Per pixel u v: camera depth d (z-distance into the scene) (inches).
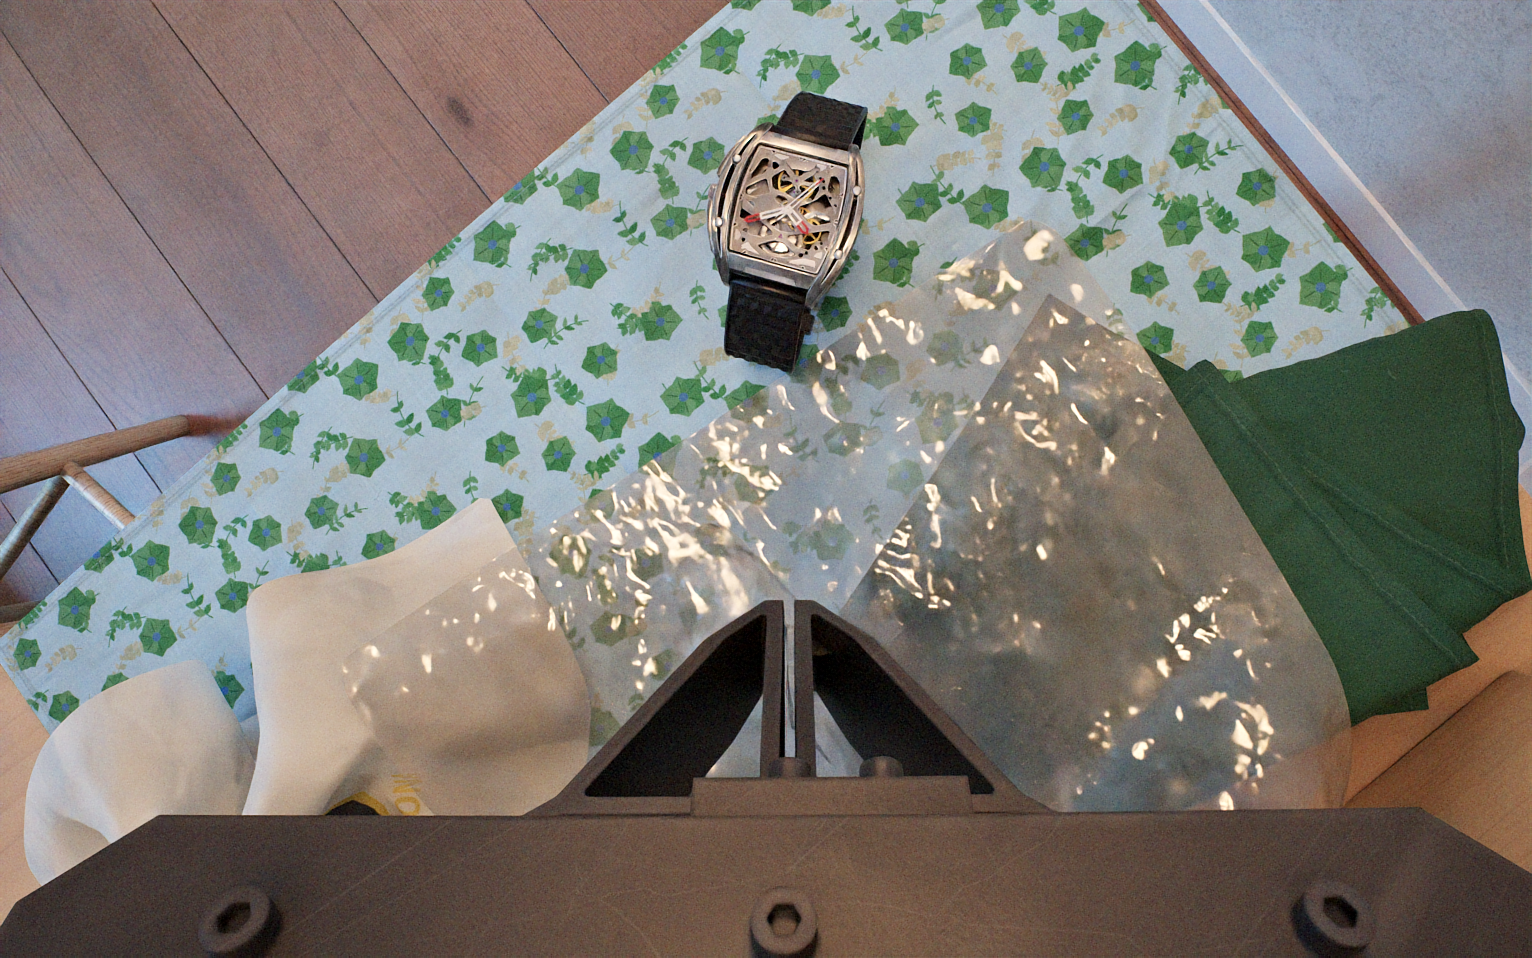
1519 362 36.62
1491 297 35.52
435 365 13.03
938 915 2.42
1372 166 36.33
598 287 12.84
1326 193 39.54
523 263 12.93
